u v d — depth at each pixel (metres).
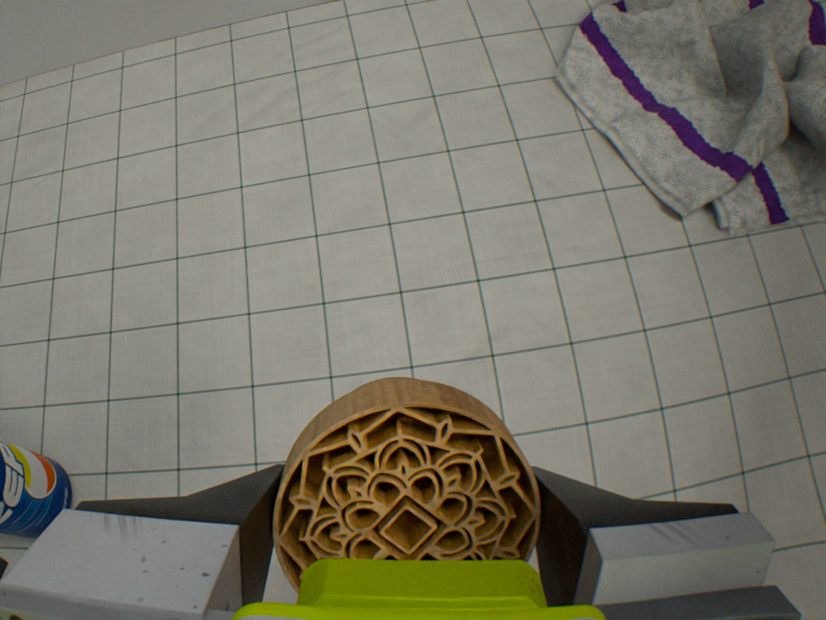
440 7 0.565
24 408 0.536
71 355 0.542
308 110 0.565
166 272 0.545
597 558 0.099
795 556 0.294
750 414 0.342
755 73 0.371
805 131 0.357
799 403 0.328
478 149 0.496
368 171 0.521
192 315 0.521
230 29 0.636
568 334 0.416
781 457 0.321
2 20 0.629
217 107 0.599
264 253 0.522
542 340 0.421
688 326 0.384
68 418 0.519
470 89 0.520
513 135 0.490
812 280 0.353
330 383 0.462
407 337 0.456
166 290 0.538
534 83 0.502
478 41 0.537
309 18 0.609
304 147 0.551
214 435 0.474
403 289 0.472
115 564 0.116
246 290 0.514
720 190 0.384
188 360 0.506
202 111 0.603
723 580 0.089
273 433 0.461
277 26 0.618
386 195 0.507
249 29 0.628
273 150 0.560
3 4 0.610
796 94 0.349
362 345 0.465
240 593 0.128
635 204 0.433
